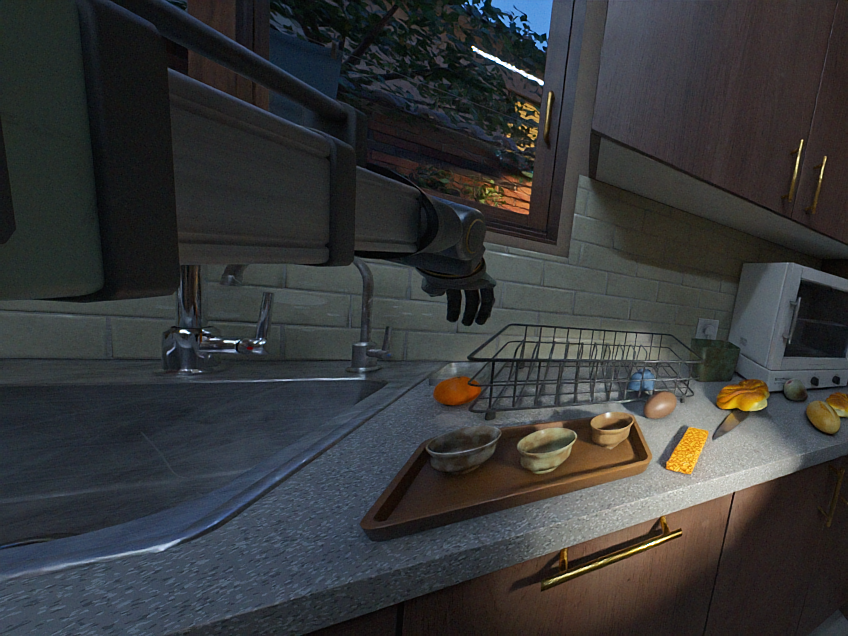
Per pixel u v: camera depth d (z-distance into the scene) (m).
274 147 0.121
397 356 0.600
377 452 0.350
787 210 0.749
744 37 0.589
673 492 0.379
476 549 0.263
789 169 0.725
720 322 1.051
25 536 0.322
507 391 0.562
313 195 0.139
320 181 0.142
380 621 0.263
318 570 0.223
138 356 0.441
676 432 0.527
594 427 0.416
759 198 0.691
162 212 0.087
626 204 0.790
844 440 0.625
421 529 0.265
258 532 0.241
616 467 0.375
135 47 0.078
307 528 0.251
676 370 0.898
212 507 0.252
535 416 0.493
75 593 0.187
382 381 0.513
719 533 0.502
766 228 0.918
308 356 0.534
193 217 0.101
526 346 0.725
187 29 0.114
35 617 0.174
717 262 0.993
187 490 0.405
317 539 0.244
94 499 0.372
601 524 0.329
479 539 0.269
